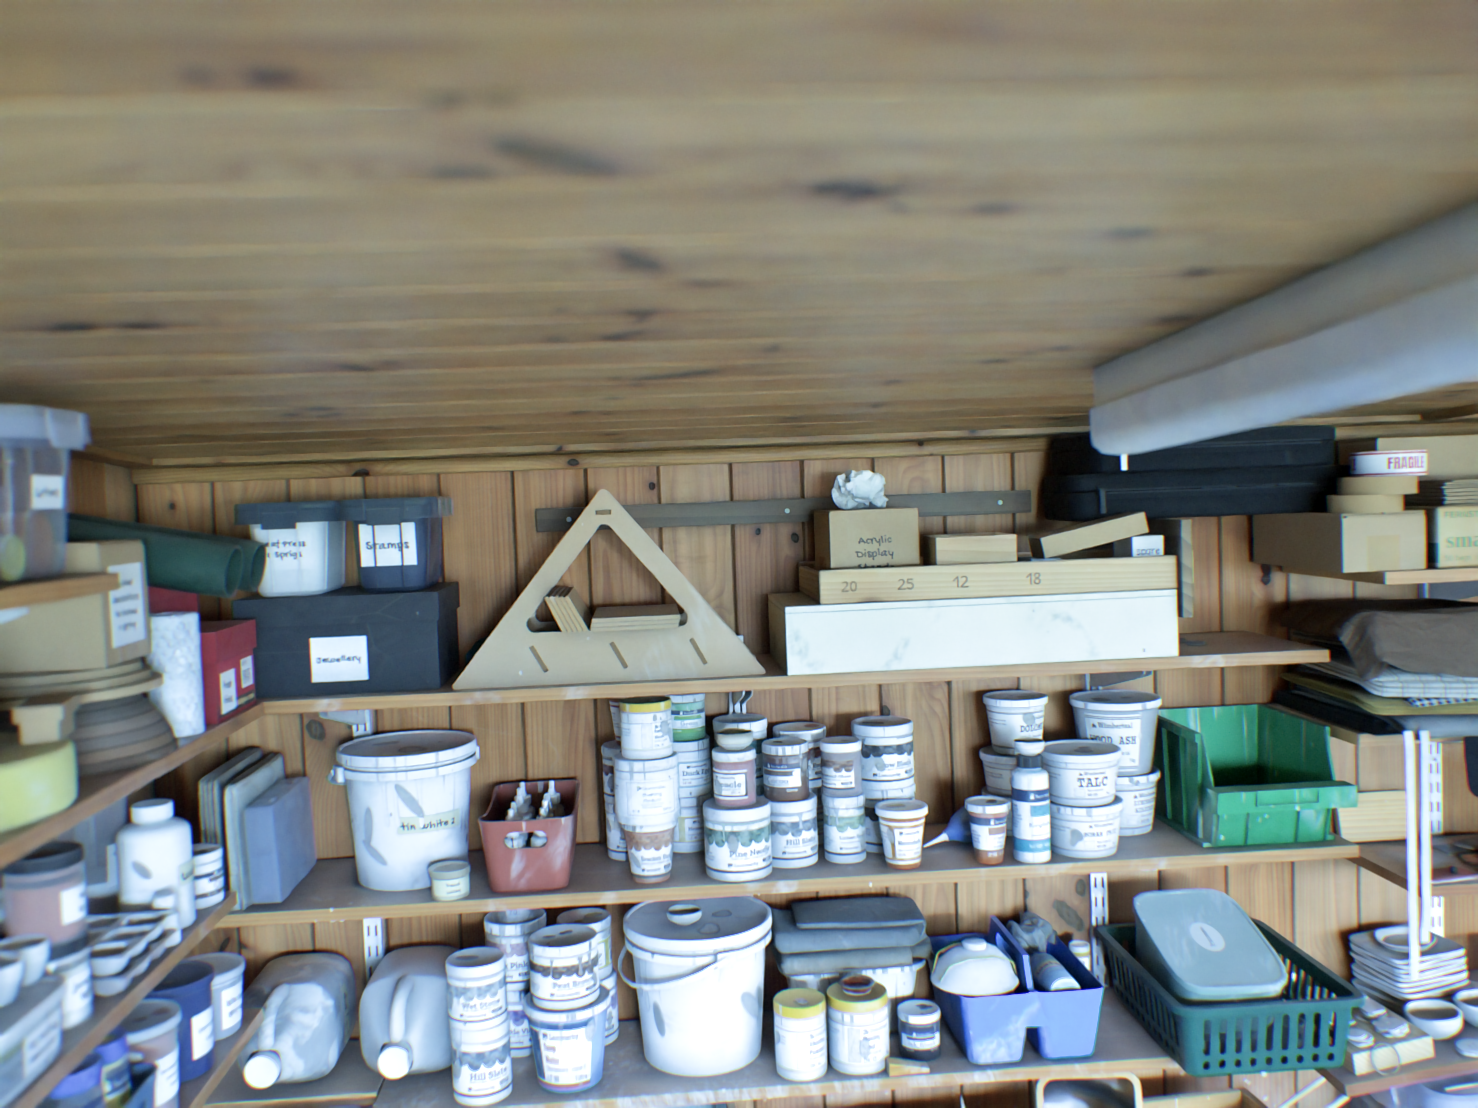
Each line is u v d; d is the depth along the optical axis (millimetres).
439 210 645
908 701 2013
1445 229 738
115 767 1261
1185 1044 1723
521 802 1869
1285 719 1948
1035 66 486
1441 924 2083
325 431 1608
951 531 2006
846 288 876
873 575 1740
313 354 1047
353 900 1730
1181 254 816
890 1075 1762
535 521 1955
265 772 1814
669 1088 1752
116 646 1324
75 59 442
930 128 551
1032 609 1758
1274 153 608
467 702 1701
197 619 1466
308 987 1802
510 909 1718
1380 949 1991
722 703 1990
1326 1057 1731
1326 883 2081
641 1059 1845
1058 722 2034
